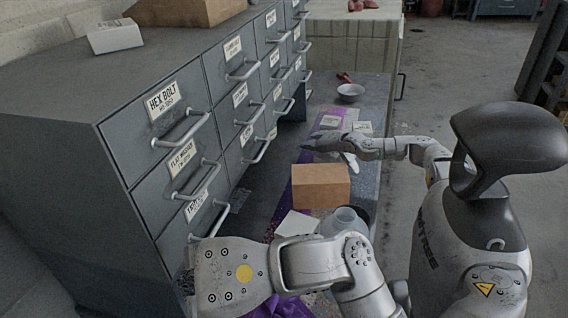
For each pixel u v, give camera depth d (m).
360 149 0.843
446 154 0.685
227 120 0.594
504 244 0.456
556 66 2.576
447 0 5.921
